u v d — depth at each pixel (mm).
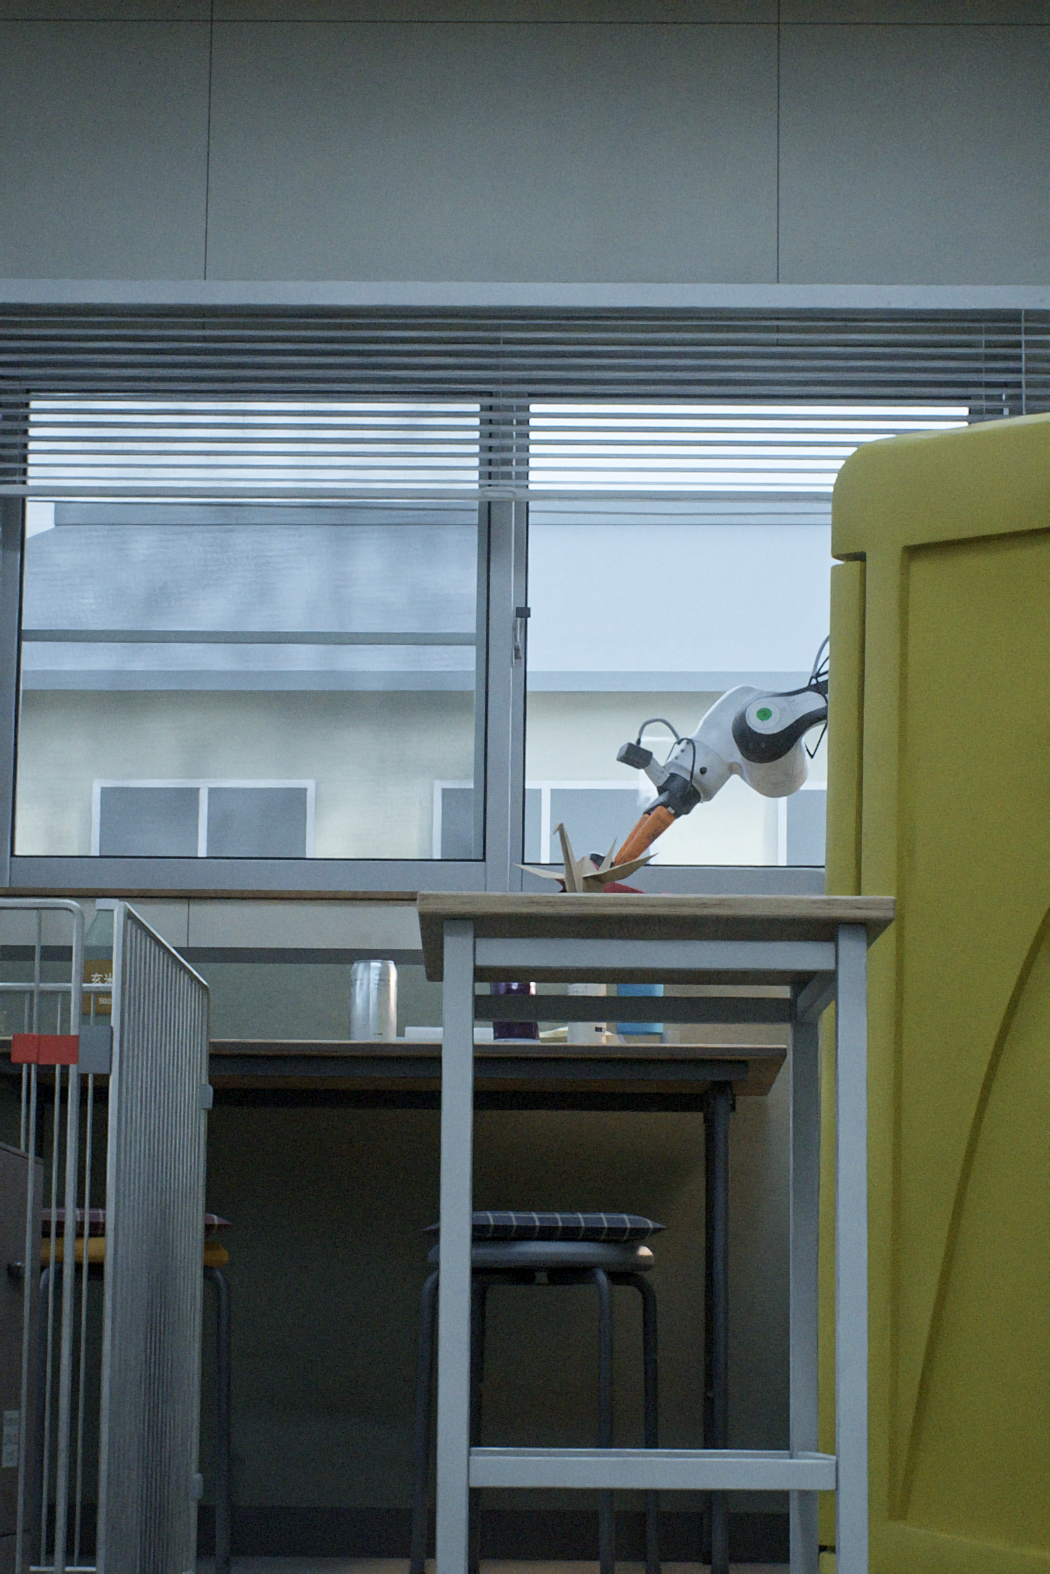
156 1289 3575
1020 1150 4233
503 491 6179
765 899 3319
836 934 3347
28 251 6341
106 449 6252
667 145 6345
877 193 6325
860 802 4394
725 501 6208
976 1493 4214
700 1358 6048
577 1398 6043
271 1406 6051
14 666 6283
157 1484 3581
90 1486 6038
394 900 6181
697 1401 6038
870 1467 4264
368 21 6388
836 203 6324
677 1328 6056
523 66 6370
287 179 6350
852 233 6316
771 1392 6038
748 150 6341
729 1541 6003
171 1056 3675
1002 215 6315
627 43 6372
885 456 4422
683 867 6247
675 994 6135
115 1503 3278
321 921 6164
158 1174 3557
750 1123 6101
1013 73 6351
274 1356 6062
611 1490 5069
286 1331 6068
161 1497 3612
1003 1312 4221
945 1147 4273
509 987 5501
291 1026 6140
